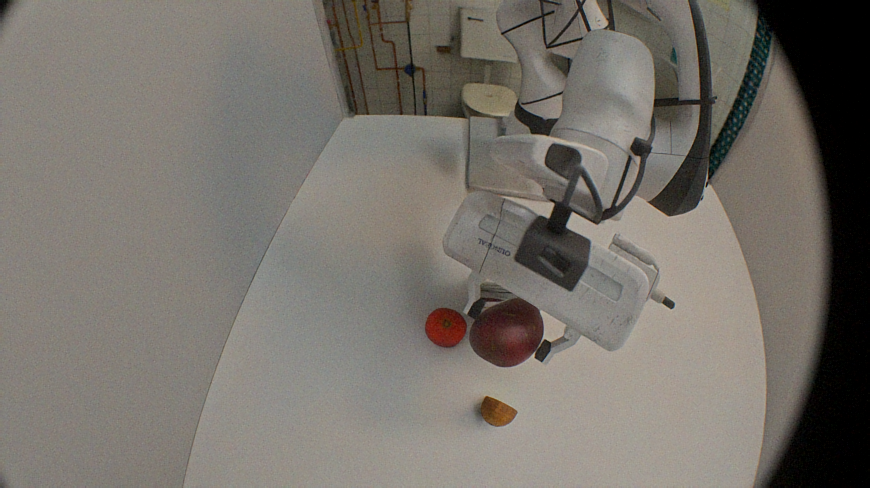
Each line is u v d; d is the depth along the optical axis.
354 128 0.792
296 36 0.496
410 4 1.286
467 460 0.310
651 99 0.119
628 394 0.297
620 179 0.142
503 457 0.302
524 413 0.332
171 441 0.305
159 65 0.228
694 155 0.120
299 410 0.383
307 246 0.561
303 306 0.486
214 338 0.433
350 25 1.502
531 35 0.345
